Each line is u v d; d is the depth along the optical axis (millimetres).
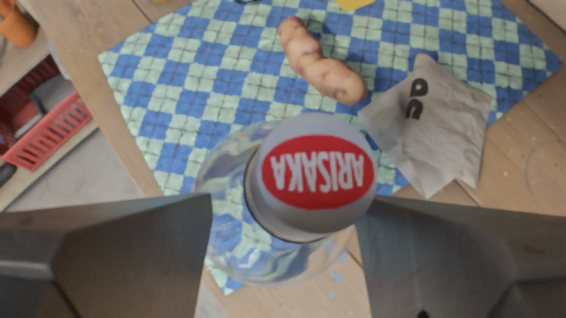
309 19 460
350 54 439
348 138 99
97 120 449
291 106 424
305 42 403
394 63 431
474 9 448
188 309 96
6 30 856
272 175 93
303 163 95
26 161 1191
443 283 56
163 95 444
